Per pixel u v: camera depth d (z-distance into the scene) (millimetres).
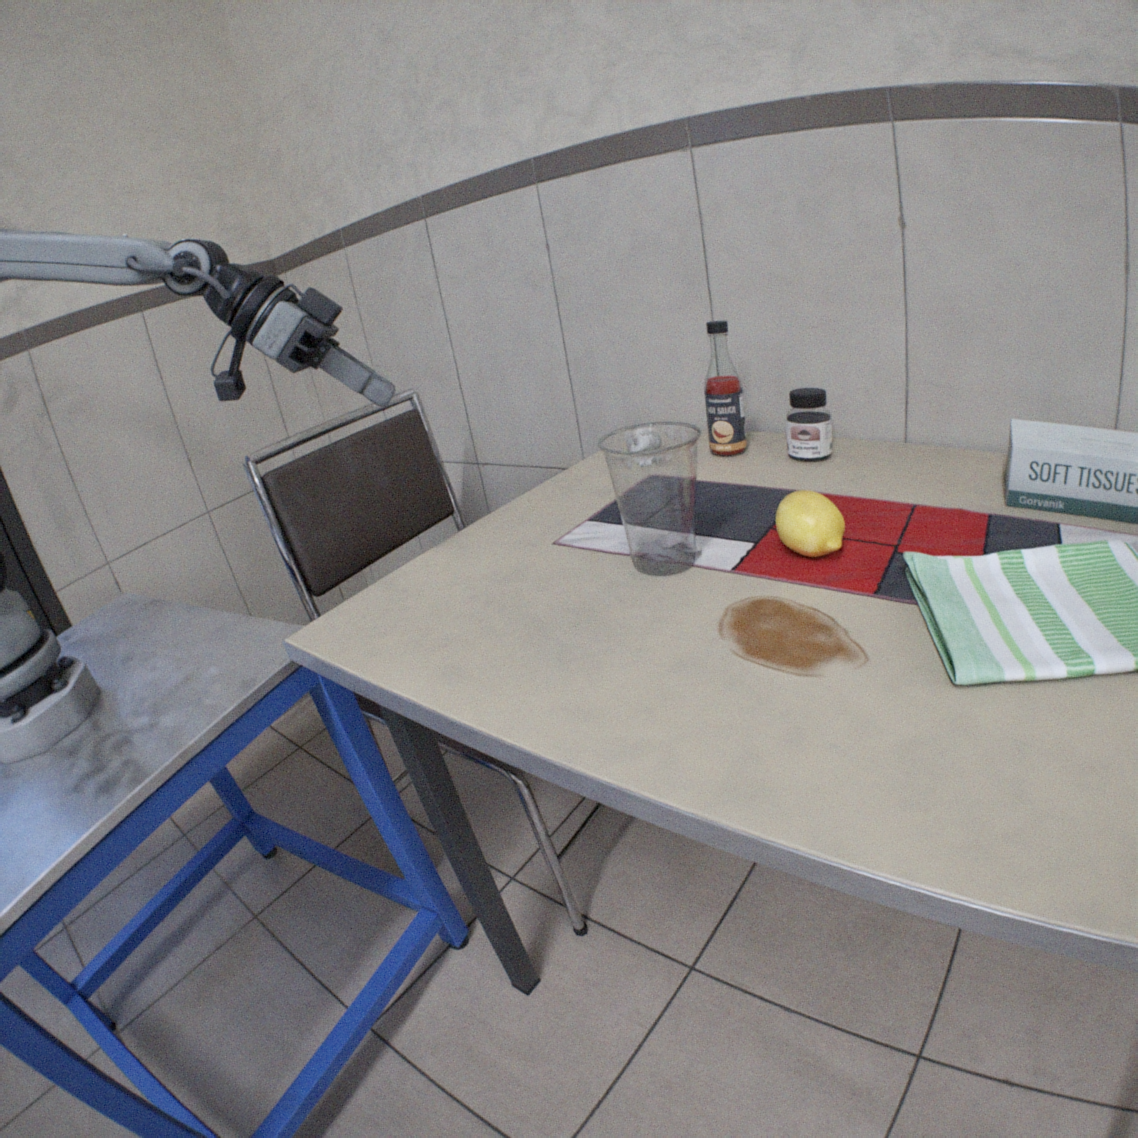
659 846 1202
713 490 779
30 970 743
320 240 1363
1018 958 814
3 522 1104
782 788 355
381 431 1075
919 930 918
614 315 1039
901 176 679
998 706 372
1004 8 479
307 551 963
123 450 1299
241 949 1067
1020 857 273
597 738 421
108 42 942
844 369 862
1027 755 330
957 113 593
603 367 1104
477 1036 890
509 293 1138
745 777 368
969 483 690
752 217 824
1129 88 444
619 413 1134
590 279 1029
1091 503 562
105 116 1021
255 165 1367
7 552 1131
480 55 902
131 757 562
